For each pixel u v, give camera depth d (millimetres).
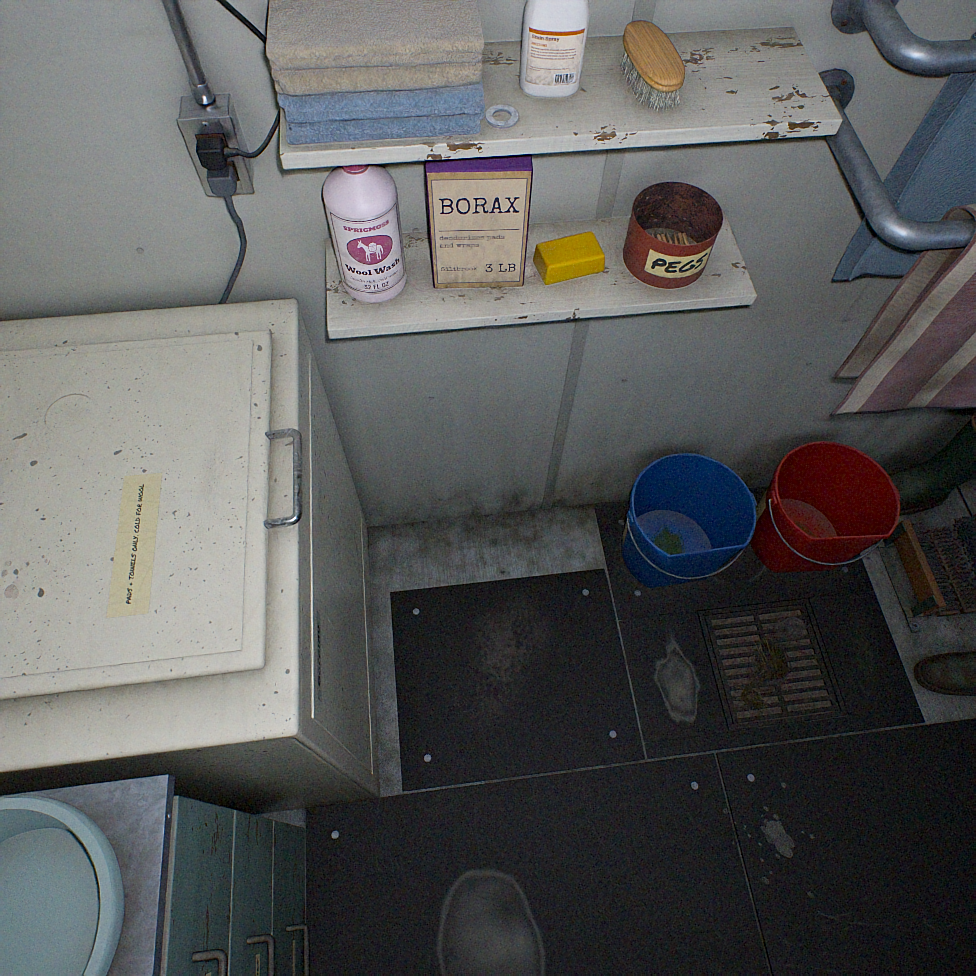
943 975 1526
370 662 1677
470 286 1045
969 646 1870
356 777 1301
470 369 1421
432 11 716
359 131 761
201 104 867
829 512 1999
